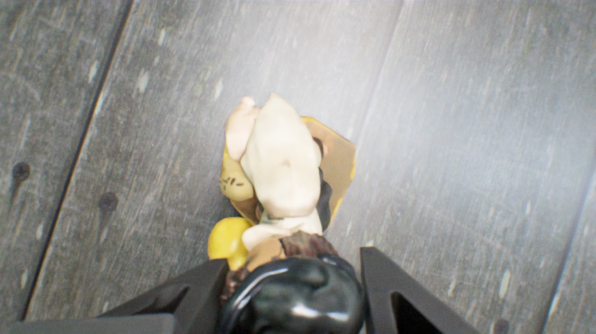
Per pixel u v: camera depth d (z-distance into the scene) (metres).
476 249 0.349
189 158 0.330
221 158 0.332
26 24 0.320
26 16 0.320
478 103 0.349
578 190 0.356
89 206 0.324
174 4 0.329
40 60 0.321
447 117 0.347
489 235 0.350
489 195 0.350
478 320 0.349
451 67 0.347
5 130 0.319
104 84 0.325
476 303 0.349
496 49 0.350
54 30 0.322
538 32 0.353
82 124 0.324
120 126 0.326
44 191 0.322
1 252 0.319
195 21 0.331
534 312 0.353
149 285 0.328
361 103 0.341
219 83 0.332
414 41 0.345
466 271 0.348
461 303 0.348
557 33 0.355
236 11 0.333
